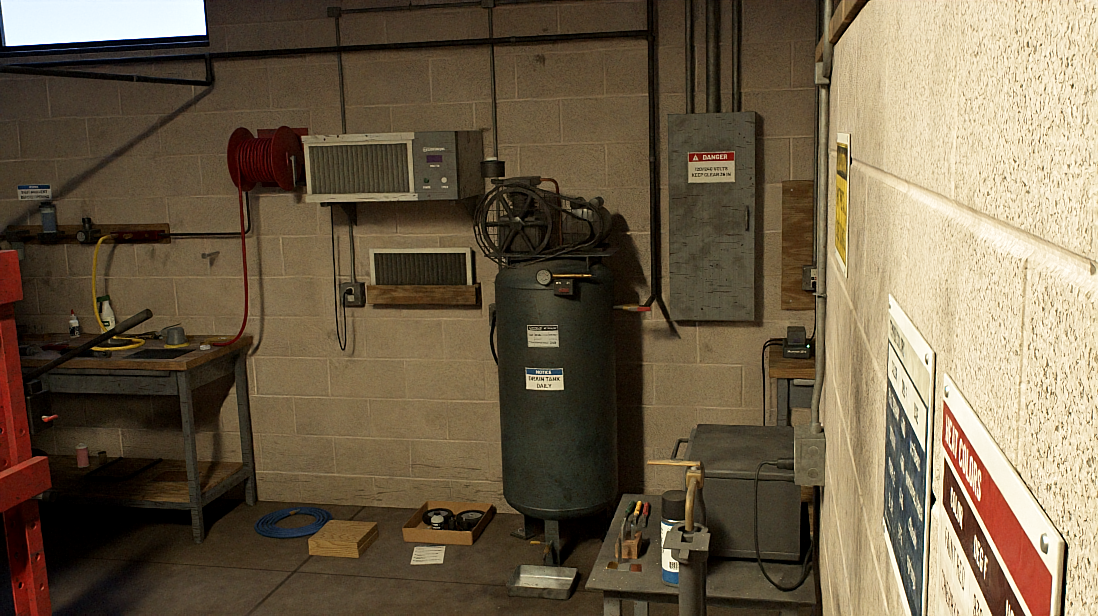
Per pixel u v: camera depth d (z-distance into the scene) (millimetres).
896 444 878
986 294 528
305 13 4789
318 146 4453
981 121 545
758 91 4415
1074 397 374
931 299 712
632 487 4863
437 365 4963
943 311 662
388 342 4997
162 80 4480
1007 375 480
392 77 4754
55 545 4800
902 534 833
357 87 4800
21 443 3082
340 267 4981
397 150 4381
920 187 780
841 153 1632
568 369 4169
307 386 5135
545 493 4267
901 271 881
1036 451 428
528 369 4193
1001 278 493
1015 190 467
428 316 4927
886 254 1001
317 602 4121
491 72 4630
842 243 1592
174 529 4951
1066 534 383
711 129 4362
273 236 5031
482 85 4669
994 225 525
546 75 4598
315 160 4472
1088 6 360
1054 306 401
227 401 5249
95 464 5286
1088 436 357
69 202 5240
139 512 5195
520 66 4616
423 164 4351
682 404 4734
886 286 999
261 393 5198
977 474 530
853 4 1316
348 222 4913
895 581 908
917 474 749
